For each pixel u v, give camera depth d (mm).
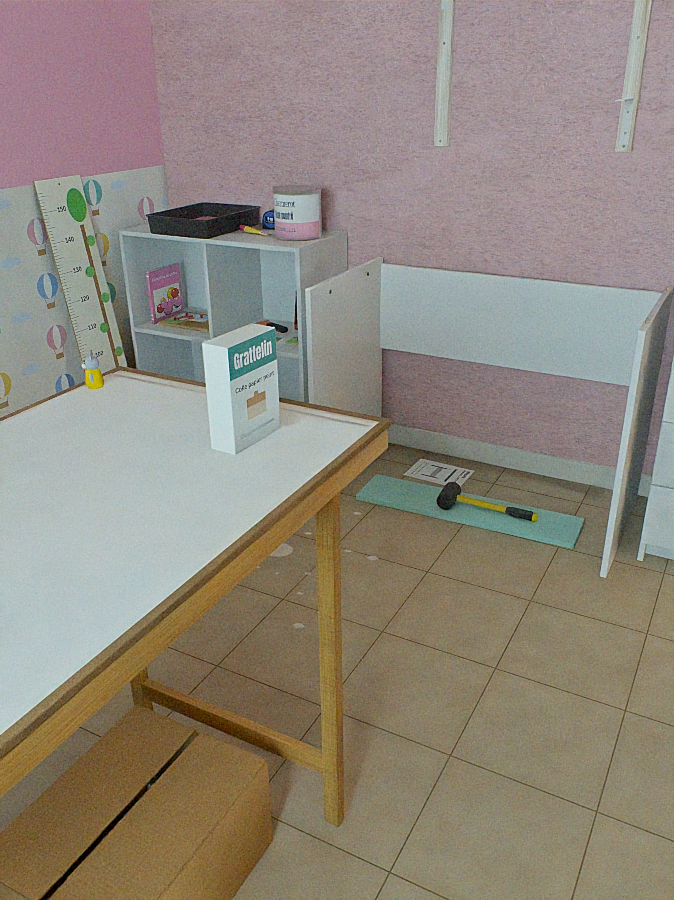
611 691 1804
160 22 2808
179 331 2918
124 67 2762
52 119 2537
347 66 2550
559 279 2493
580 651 1930
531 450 2770
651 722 1717
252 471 1070
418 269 2630
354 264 2816
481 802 1534
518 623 2031
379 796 1549
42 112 2498
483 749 1654
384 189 2653
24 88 2423
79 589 828
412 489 2653
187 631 2015
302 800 1542
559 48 2240
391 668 1882
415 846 1448
